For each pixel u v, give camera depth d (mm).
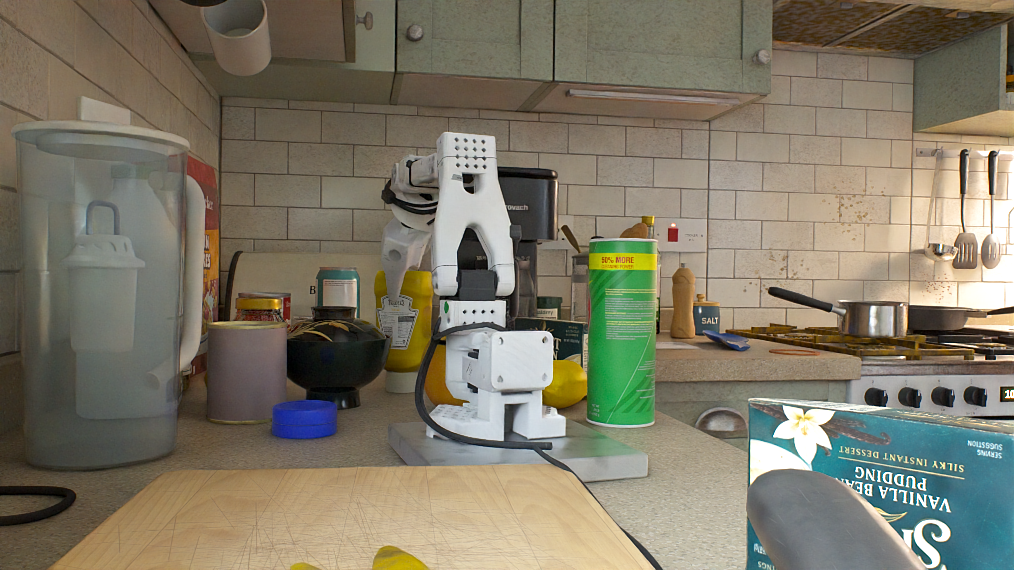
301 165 1850
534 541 354
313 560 327
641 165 2002
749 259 2060
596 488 523
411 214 847
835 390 1446
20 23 747
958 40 1967
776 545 181
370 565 322
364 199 1878
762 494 199
